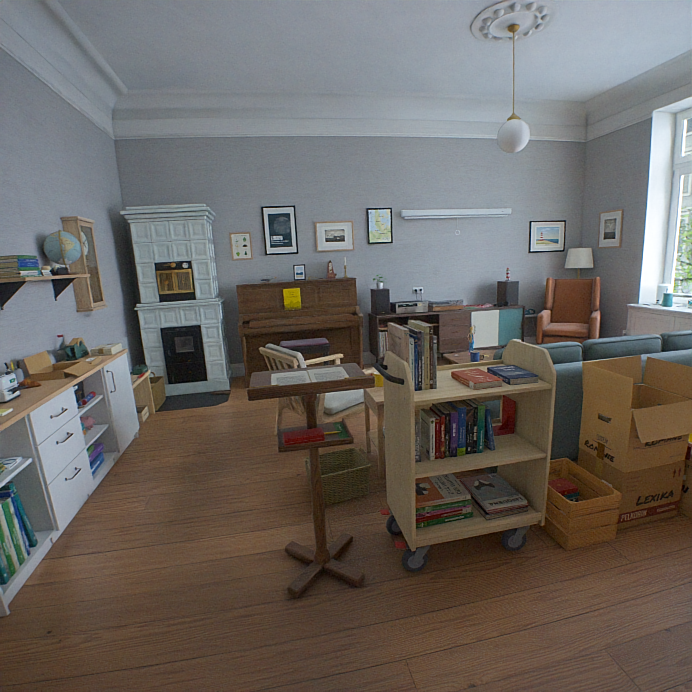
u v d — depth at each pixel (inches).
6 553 68.11
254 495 99.97
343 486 94.73
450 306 207.51
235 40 134.67
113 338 162.68
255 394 57.86
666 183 188.01
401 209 210.12
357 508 92.63
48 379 96.38
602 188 213.94
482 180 214.98
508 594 65.97
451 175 211.30
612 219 209.08
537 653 55.21
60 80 130.37
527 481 76.44
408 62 157.55
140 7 112.38
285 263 204.79
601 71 168.39
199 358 182.69
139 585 71.67
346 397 124.39
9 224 99.55
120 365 126.50
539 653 55.18
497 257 225.71
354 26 130.51
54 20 112.88
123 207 185.40
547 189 223.00
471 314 209.37
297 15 122.64
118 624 63.29
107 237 164.49
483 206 218.07
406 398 64.48
